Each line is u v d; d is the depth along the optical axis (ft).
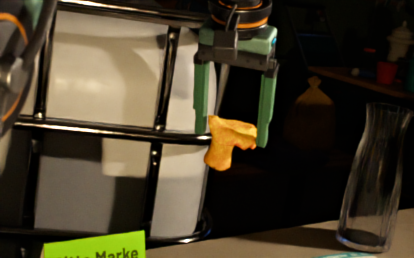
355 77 12.273
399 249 3.591
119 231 4.770
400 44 12.797
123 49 4.553
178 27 4.427
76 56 4.478
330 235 3.635
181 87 4.638
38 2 1.156
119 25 4.652
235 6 2.595
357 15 21.863
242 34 2.677
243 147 2.966
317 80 11.262
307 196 14.435
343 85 12.402
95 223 4.728
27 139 4.515
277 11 19.867
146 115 4.607
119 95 4.547
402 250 3.584
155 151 4.629
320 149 11.531
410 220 4.054
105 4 4.274
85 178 4.640
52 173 4.595
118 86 4.535
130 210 4.747
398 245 3.643
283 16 20.051
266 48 2.712
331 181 15.714
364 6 21.943
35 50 1.067
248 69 19.800
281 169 10.208
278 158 10.174
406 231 3.865
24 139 4.510
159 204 4.786
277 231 3.577
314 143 11.440
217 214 12.671
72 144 4.571
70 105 4.507
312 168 10.608
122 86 4.540
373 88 11.756
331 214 13.593
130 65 4.546
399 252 3.551
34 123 4.383
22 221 4.597
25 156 4.539
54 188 4.621
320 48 18.668
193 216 5.020
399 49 12.837
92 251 2.574
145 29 4.682
